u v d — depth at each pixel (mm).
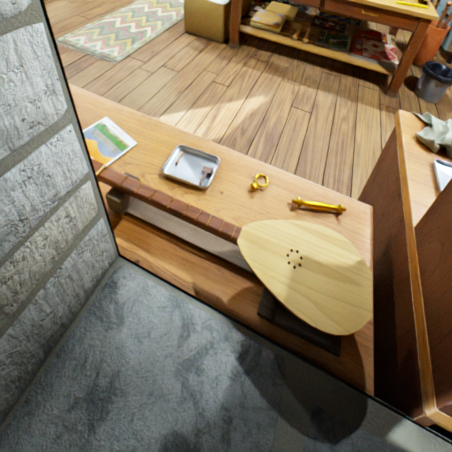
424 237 509
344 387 420
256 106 1998
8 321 327
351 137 1857
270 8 2933
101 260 472
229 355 433
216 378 412
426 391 391
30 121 285
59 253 373
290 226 546
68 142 338
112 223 587
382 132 1930
